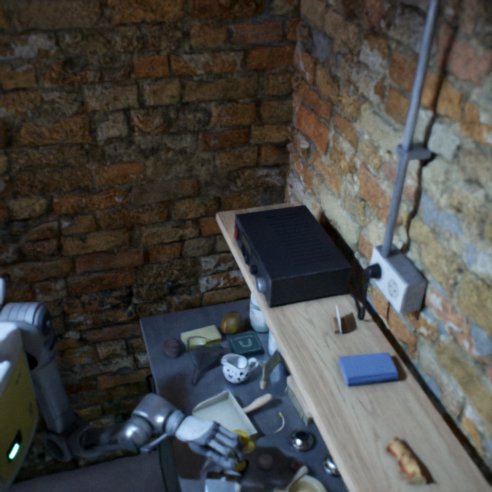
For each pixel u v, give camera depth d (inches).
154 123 74.22
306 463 65.75
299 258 63.24
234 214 76.92
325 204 72.72
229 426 69.38
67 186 76.09
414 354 58.02
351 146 64.94
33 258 80.71
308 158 77.04
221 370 76.46
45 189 75.59
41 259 81.52
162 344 79.94
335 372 55.39
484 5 41.56
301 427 69.62
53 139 72.22
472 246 47.18
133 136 75.35
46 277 82.77
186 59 71.17
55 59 67.48
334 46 65.63
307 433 67.62
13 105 68.77
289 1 70.88
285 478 64.19
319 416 51.26
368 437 49.65
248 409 69.85
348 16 61.13
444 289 51.66
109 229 81.57
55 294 84.39
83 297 86.58
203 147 78.31
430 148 49.92
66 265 82.71
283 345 58.06
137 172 77.70
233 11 69.75
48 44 66.01
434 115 49.55
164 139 76.27
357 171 64.28
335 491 63.10
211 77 73.80
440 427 50.65
